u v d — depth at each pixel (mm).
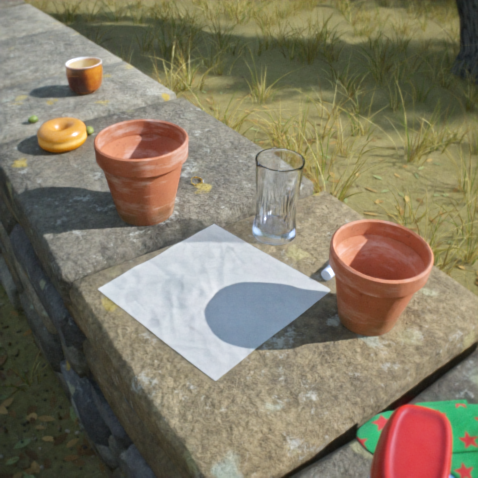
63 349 1120
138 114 1139
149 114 1140
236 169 959
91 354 900
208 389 577
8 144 1020
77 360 1054
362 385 586
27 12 1921
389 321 628
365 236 668
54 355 1246
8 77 1328
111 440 1034
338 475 495
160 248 803
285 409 558
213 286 706
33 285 1126
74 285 706
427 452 332
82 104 1180
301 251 778
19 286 1450
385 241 665
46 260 796
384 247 667
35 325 1275
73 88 1209
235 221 870
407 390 618
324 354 622
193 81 3301
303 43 3718
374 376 596
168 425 541
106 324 648
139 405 586
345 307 634
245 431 535
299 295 701
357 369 605
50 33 1662
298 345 632
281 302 689
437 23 4620
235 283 715
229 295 696
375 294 581
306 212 858
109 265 760
